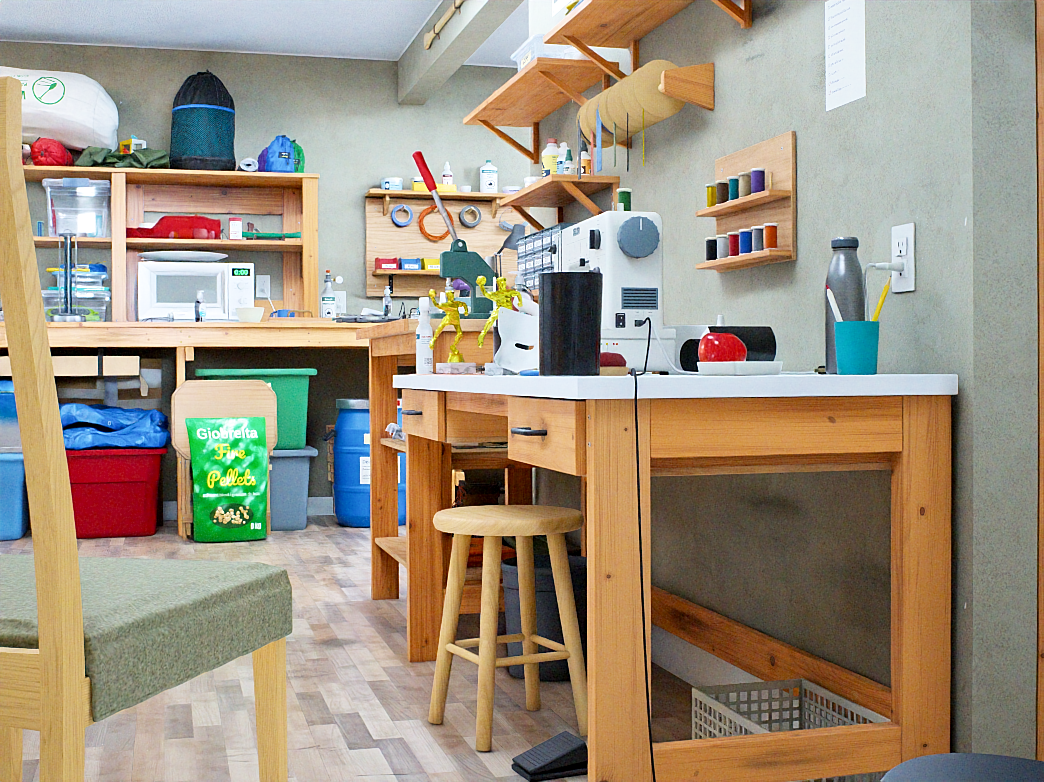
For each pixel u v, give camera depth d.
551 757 2.432
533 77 3.756
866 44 2.362
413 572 3.412
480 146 7.174
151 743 2.667
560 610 2.723
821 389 2.009
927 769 0.986
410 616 3.411
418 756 2.577
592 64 3.626
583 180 3.623
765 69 2.763
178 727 2.789
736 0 2.898
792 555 2.665
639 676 1.951
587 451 1.957
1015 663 2.085
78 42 6.594
